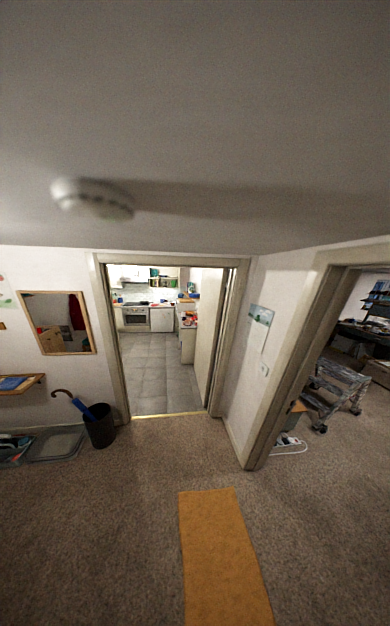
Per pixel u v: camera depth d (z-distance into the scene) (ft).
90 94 0.349
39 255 2.954
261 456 3.785
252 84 0.323
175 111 0.381
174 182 0.686
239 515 3.336
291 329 2.479
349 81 0.313
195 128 0.425
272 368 3.012
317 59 0.282
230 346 4.317
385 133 0.424
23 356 3.813
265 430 3.376
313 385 7.108
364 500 3.633
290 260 2.559
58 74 0.315
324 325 2.268
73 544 2.948
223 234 1.593
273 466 4.228
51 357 3.910
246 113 0.381
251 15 0.236
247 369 3.933
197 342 7.397
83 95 0.352
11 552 2.847
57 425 4.908
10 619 2.306
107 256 3.039
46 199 0.892
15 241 2.390
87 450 4.481
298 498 3.636
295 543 3.026
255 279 3.552
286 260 2.643
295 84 0.321
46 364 3.980
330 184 0.668
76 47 0.276
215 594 2.517
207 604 2.439
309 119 0.392
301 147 0.479
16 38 0.267
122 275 12.305
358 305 12.138
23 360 3.860
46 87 0.338
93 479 3.866
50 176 0.667
